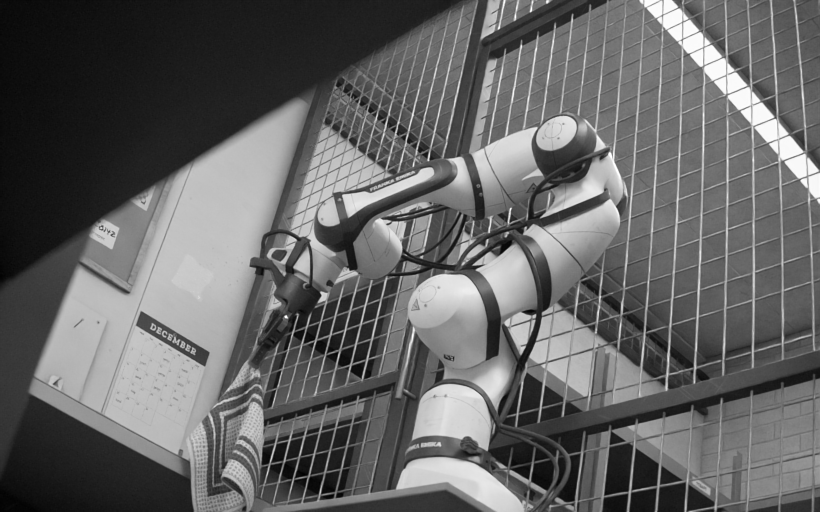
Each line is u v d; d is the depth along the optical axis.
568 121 1.646
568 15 2.368
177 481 1.737
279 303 2.582
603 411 1.646
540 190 1.662
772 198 3.426
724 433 4.045
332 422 2.347
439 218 2.270
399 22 0.220
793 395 3.899
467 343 1.566
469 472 1.419
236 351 2.607
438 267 1.875
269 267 1.870
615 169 1.705
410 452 1.500
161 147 0.271
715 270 3.811
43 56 0.249
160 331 2.498
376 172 3.217
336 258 1.881
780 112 3.099
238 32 0.231
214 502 1.729
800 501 3.212
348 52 0.231
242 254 2.755
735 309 3.990
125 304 2.454
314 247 1.876
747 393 1.484
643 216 3.637
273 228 2.823
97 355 2.358
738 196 3.453
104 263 2.433
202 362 2.558
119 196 0.294
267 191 2.882
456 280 1.568
